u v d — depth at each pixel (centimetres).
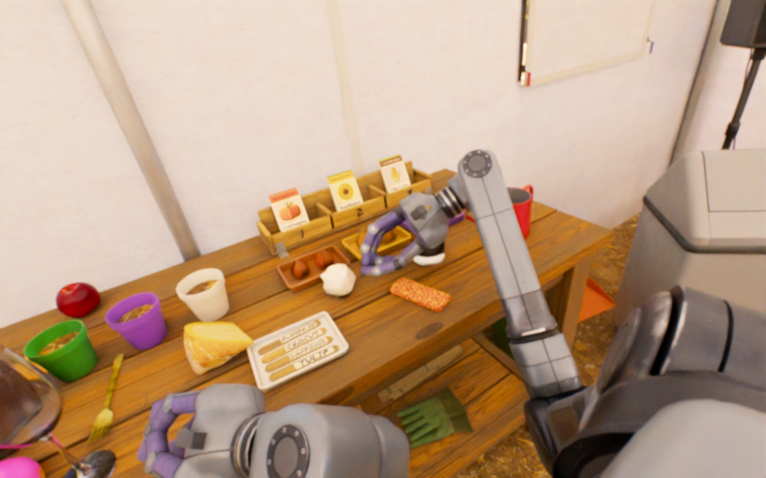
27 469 47.5
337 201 104.6
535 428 50.4
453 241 89.6
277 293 80.7
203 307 72.0
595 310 174.9
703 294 21.2
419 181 116.6
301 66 97.7
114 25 75.6
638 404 17.4
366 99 111.0
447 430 107.6
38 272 85.7
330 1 94.5
